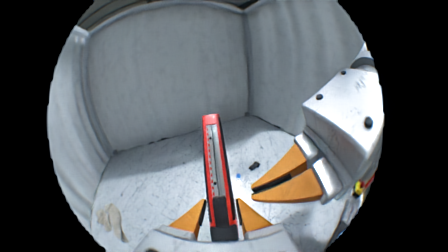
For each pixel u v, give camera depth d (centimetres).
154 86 53.1
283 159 5.8
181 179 37.7
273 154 45.3
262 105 81.9
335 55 13.1
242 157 47.6
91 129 28.1
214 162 8.6
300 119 49.3
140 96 50.4
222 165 8.2
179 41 49.1
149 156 51.0
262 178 5.9
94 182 16.3
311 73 32.9
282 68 51.3
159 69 51.3
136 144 60.4
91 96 26.9
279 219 16.1
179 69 57.0
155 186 32.6
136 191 27.5
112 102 41.3
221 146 9.3
